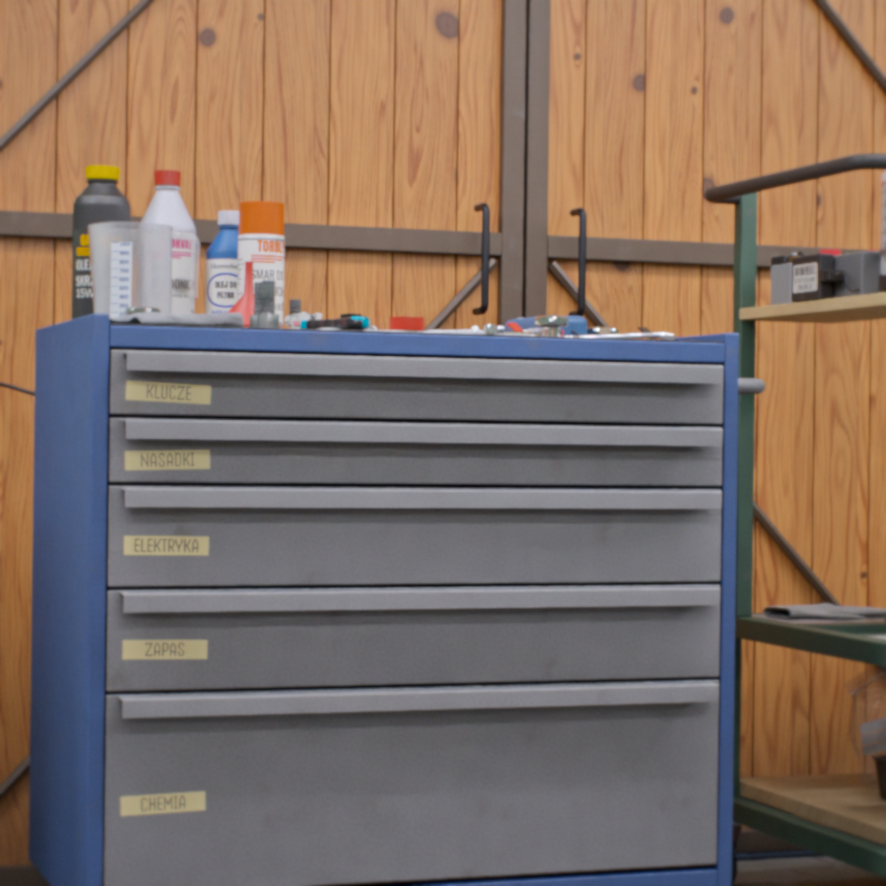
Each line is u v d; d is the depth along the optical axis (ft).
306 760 9.614
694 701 10.101
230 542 9.501
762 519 13.360
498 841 9.902
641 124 13.158
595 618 10.049
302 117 12.487
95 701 9.317
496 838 9.899
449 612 9.823
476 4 12.819
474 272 12.823
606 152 13.086
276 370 9.461
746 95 13.379
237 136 12.366
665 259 13.133
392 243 12.586
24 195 11.987
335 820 9.658
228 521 9.498
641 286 13.164
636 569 10.113
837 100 13.579
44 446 10.478
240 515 9.515
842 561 13.604
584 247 12.782
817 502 13.547
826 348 13.562
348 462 9.669
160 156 12.227
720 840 10.256
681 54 13.240
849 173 13.608
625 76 13.123
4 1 11.948
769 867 13.111
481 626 9.872
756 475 13.426
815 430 13.542
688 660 10.199
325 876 9.644
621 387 10.085
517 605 9.821
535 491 9.848
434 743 9.803
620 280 13.118
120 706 9.351
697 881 10.219
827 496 13.569
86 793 9.313
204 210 12.308
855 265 11.114
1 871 11.892
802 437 13.512
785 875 12.865
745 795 12.250
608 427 9.962
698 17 13.274
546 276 12.889
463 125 12.797
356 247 12.517
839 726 13.603
